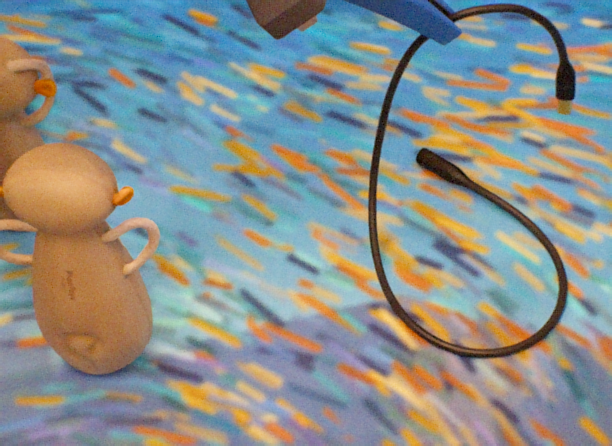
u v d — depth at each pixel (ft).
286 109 3.165
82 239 2.477
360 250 2.954
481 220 2.986
